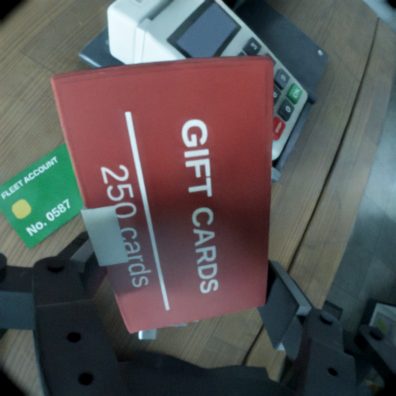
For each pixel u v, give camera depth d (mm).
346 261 1415
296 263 233
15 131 171
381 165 1632
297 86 208
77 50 193
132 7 148
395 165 1690
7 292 54
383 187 1609
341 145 274
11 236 162
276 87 197
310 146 256
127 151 66
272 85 66
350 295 1396
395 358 60
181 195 74
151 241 78
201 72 61
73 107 59
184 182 72
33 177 171
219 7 177
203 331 196
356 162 277
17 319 58
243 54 181
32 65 180
